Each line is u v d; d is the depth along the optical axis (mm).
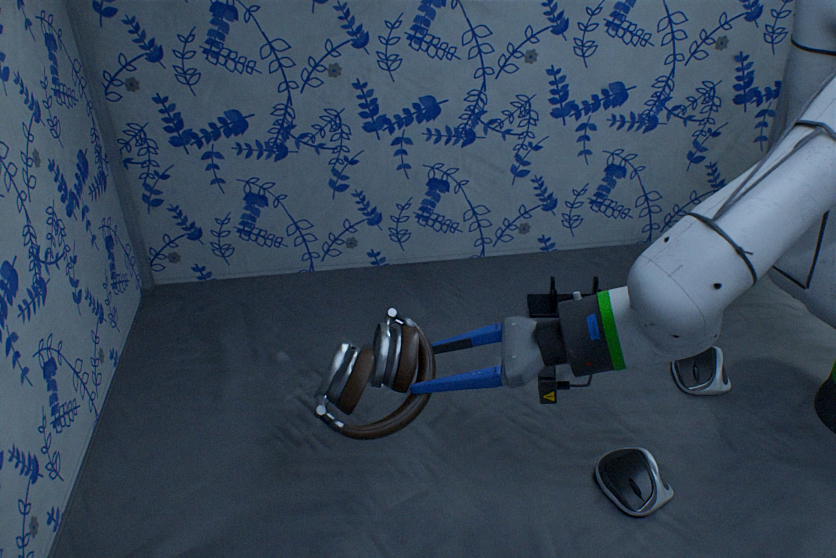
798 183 816
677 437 1165
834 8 948
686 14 1394
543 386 1037
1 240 976
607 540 1014
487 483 1104
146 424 1237
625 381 1276
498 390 1270
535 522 1043
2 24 1032
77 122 1278
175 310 1505
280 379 1317
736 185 843
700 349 945
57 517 1070
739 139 1538
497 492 1090
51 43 1196
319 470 1138
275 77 1384
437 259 1619
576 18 1379
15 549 943
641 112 1487
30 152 1085
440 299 1499
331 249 1582
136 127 1408
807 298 1159
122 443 1203
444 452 1158
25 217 1051
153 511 1086
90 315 1261
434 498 1085
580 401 1240
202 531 1053
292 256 1582
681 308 816
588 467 1122
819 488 1072
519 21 1372
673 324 831
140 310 1510
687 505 1057
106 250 1366
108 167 1415
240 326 1451
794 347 1332
